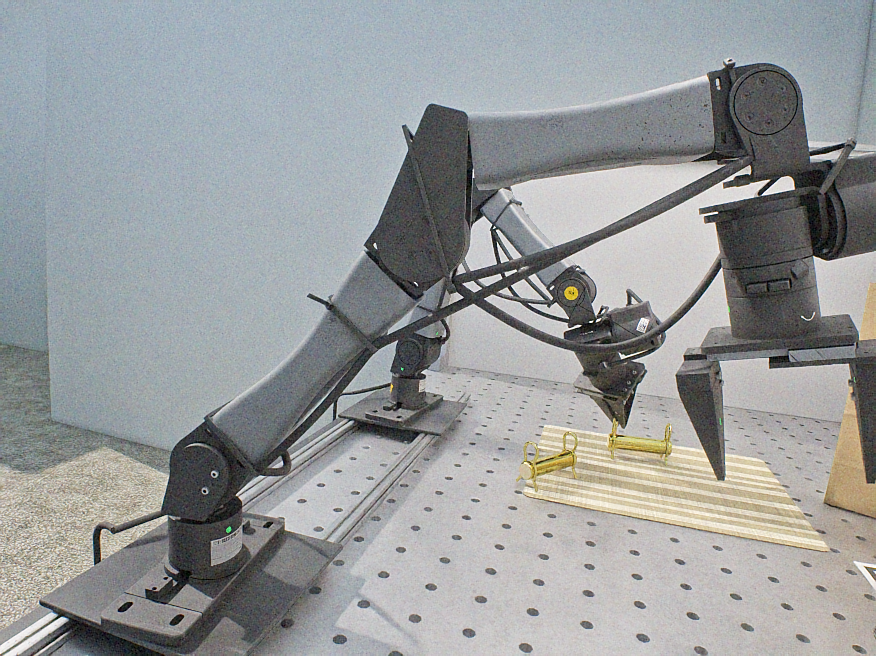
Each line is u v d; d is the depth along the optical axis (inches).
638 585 22.74
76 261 103.57
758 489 33.28
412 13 79.07
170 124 93.45
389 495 29.06
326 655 17.53
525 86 75.86
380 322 16.27
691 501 30.99
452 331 59.10
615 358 34.05
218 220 92.95
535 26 74.44
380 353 87.30
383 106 82.10
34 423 108.50
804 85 66.08
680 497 31.42
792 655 18.92
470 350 58.82
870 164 14.42
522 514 28.20
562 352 56.15
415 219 15.49
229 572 18.82
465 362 59.14
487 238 56.80
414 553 23.88
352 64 82.66
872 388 14.12
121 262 100.28
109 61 95.69
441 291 36.70
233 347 95.27
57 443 100.45
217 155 91.45
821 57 65.12
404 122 81.48
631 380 34.60
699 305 51.97
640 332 31.90
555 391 52.88
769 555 25.74
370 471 31.79
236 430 17.31
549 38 74.13
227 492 17.79
